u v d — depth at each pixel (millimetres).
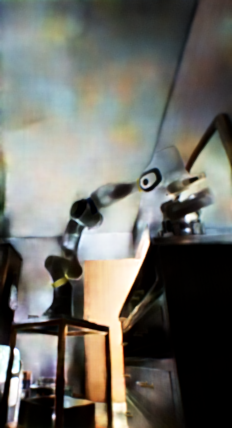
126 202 3166
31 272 3877
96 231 3900
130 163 2548
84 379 2952
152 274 711
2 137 2316
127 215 3442
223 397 487
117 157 2481
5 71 1782
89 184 2876
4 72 1789
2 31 1565
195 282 594
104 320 3197
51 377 3161
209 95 1255
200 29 1345
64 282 1162
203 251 624
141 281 904
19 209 3419
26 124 2177
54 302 1140
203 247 629
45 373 3194
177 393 522
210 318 554
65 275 1176
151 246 662
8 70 1775
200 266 609
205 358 521
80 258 3835
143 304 868
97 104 1980
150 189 887
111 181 2812
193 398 495
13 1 1431
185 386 506
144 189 902
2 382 1278
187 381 509
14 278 3490
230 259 604
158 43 1588
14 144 2386
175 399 533
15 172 2744
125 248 3776
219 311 557
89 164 2585
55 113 2068
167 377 579
